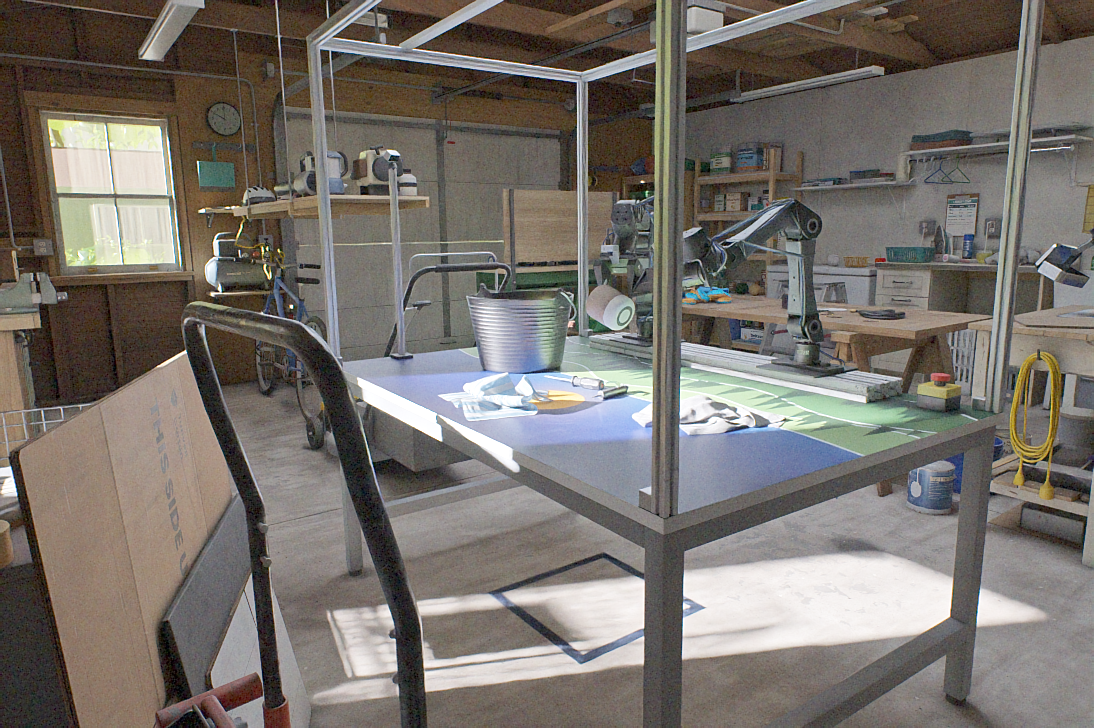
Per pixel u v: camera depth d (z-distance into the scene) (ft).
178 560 4.042
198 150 17.446
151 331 17.648
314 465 11.953
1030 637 6.679
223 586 4.549
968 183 17.113
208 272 17.273
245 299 18.534
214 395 2.443
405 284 20.896
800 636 6.747
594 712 5.720
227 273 17.381
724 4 13.158
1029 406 15.172
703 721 5.598
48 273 16.045
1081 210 15.597
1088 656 6.373
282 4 18.393
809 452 4.449
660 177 3.228
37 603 3.312
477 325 7.099
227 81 17.615
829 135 20.223
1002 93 16.582
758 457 4.365
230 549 4.852
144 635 3.447
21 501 2.560
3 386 7.997
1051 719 5.567
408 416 6.099
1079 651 6.449
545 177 23.245
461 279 21.949
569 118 23.682
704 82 21.193
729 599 7.439
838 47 18.485
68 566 2.794
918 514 9.573
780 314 11.680
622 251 6.380
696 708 5.751
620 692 5.963
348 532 7.936
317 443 12.656
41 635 3.338
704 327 15.792
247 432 14.018
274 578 8.030
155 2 12.947
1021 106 4.981
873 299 17.962
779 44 17.283
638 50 15.916
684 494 3.771
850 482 4.382
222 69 17.790
